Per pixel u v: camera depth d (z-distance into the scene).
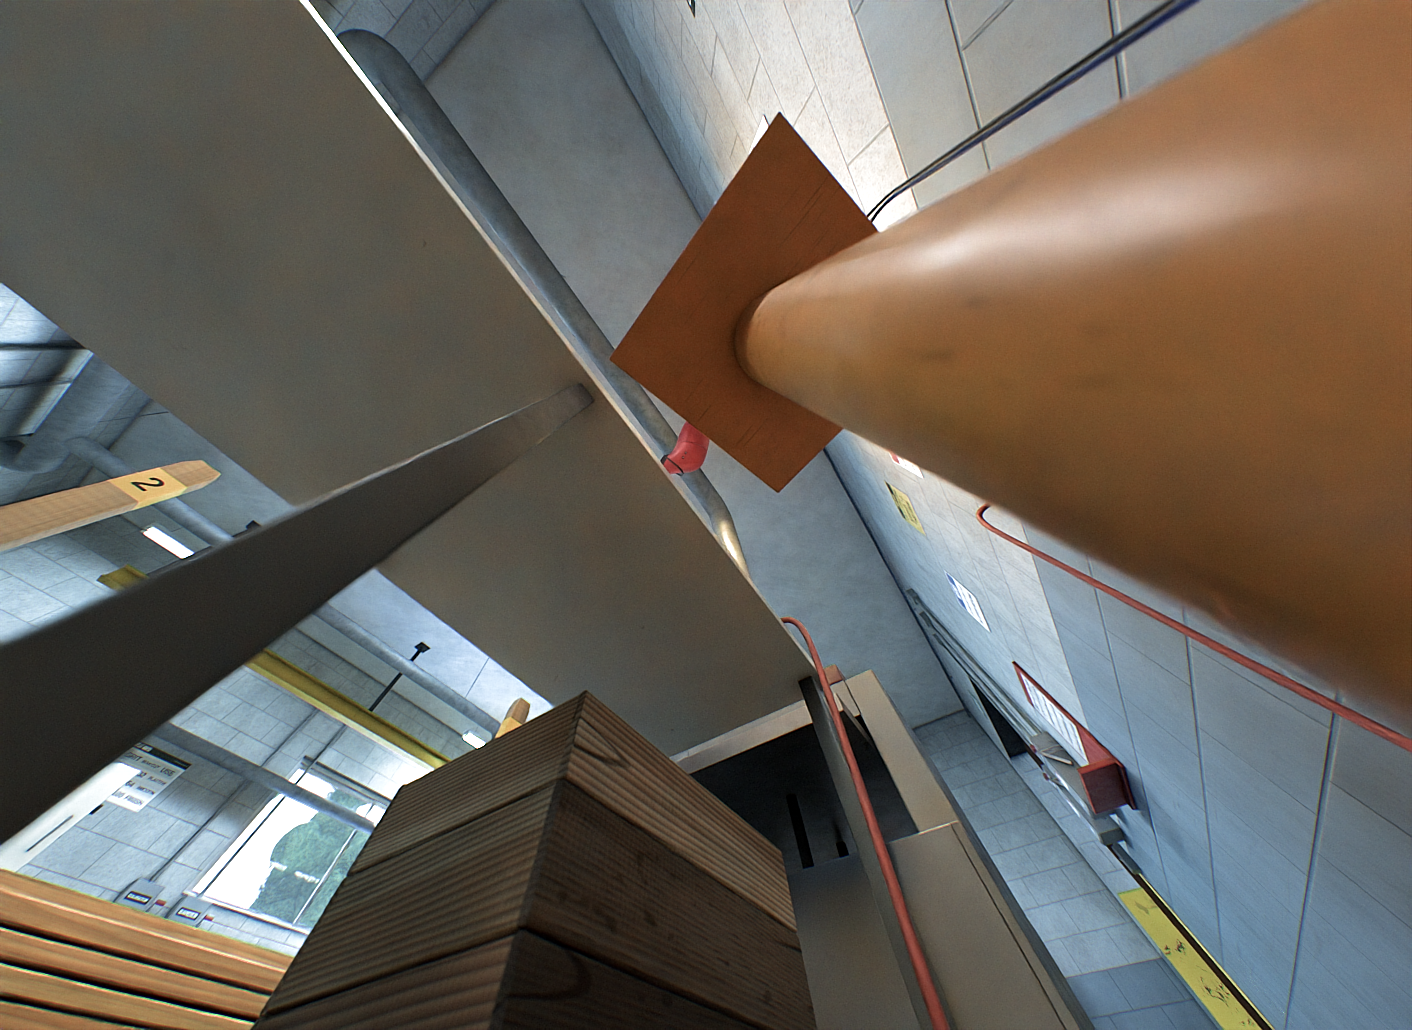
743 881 0.448
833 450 3.110
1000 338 0.081
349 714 3.414
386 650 3.406
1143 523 0.063
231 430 0.605
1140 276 0.057
